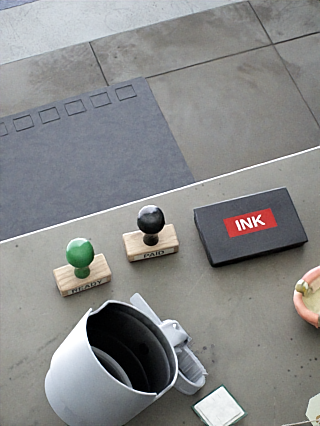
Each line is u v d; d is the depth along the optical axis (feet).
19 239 3.413
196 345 3.209
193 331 3.235
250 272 3.348
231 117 7.489
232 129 7.431
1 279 3.332
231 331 3.235
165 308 3.278
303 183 3.535
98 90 7.595
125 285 3.322
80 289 3.278
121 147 7.317
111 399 2.797
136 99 7.550
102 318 3.004
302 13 8.050
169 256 3.380
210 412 3.072
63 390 2.862
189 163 7.268
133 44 7.865
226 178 3.545
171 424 3.068
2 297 3.297
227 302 3.290
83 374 2.798
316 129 7.435
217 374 3.156
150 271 3.350
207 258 3.376
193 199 3.499
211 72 7.717
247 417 3.080
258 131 7.422
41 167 7.223
